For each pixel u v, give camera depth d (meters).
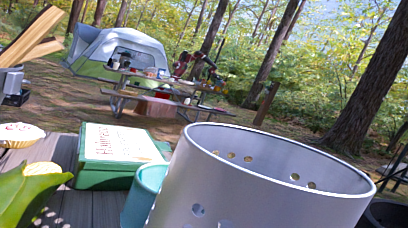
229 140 0.220
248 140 0.223
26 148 0.396
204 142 0.208
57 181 0.269
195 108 3.321
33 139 0.392
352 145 4.655
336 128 4.804
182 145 0.142
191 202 0.124
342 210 0.111
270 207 0.107
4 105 2.595
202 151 0.124
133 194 0.247
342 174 0.176
